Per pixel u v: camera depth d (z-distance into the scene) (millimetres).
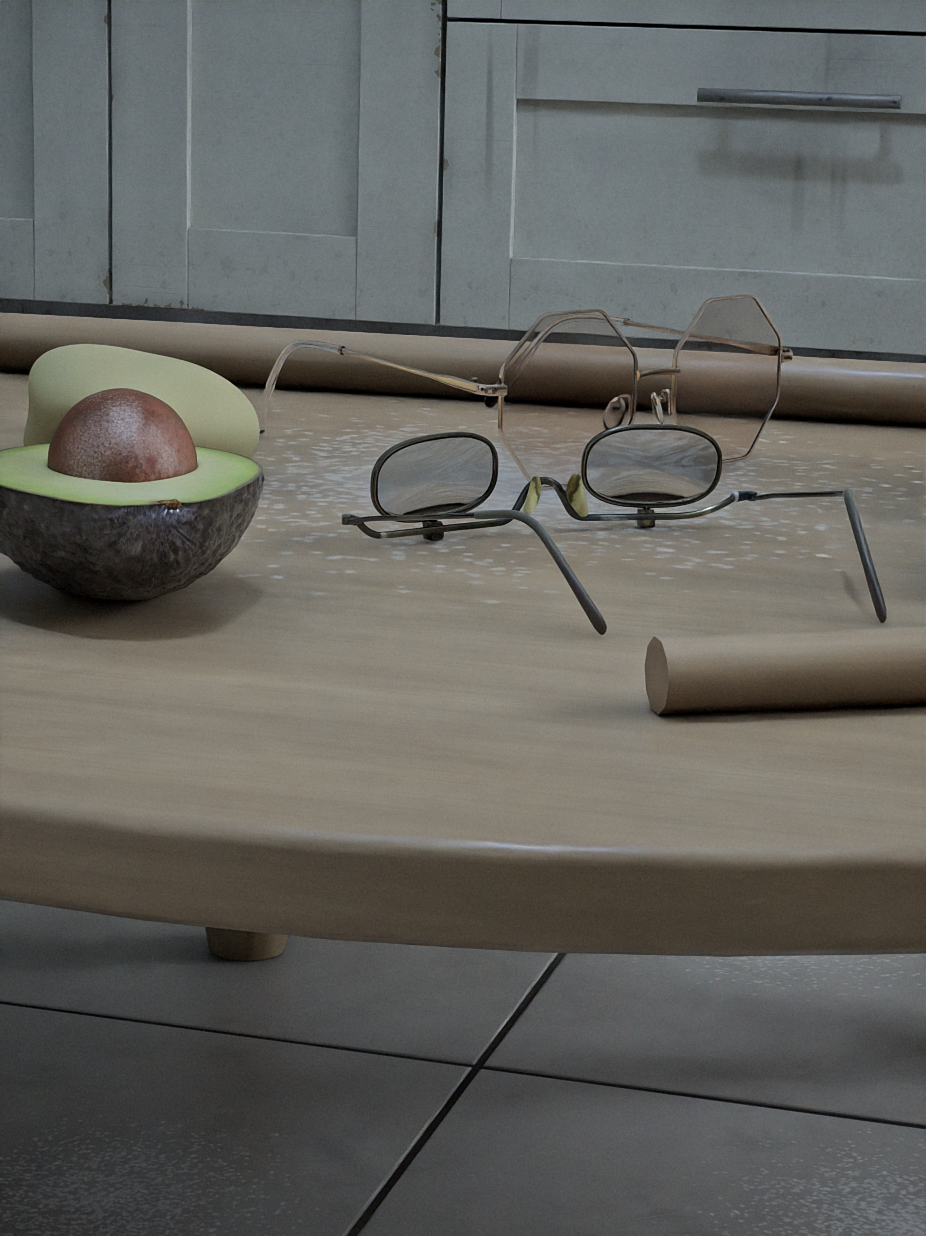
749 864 535
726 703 629
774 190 2224
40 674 653
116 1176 924
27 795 559
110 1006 1074
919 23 2158
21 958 1123
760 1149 958
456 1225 894
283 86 2320
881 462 969
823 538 835
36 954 1128
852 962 1142
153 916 552
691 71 2215
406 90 2283
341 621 714
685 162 2240
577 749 602
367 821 548
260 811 552
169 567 692
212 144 2348
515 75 2256
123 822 548
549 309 2289
